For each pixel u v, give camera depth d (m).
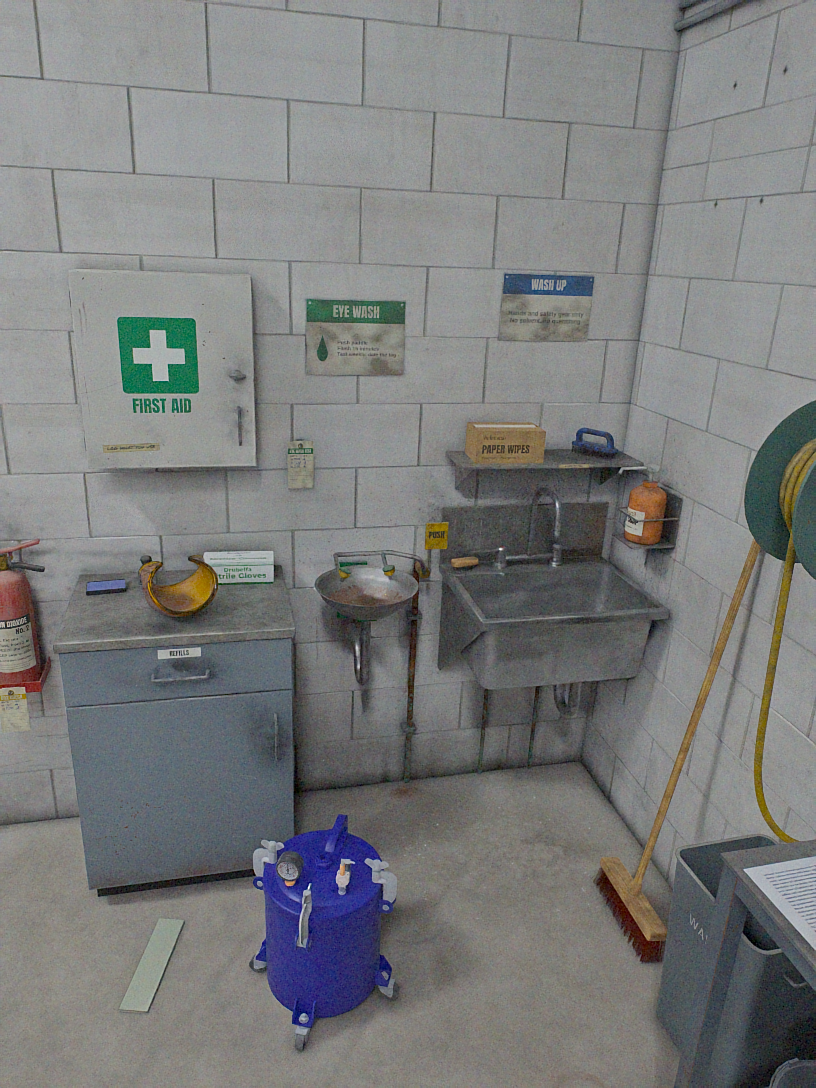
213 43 2.041
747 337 2.058
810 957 1.217
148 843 2.300
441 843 2.686
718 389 2.186
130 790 2.226
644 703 2.647
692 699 2.373
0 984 2.115
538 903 2.454
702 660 2.314
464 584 2.626
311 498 2.526
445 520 2.644
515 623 2.306
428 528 2.524
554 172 2.343
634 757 2.729
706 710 2.305
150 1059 1.937
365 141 2.201
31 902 2.380
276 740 2.230
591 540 2.797
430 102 2.203
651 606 2.471
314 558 2.600
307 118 2.149
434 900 2.449
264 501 2.495
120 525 2.421
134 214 2.137
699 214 2.235
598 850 2.684
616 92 2.303
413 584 2.416
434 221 2.316
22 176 2.049
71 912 2.350
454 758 3.013
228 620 2.184
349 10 2.083
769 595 2.017
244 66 2.074
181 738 2.204
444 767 3.017
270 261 2.256
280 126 2.141
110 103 2.037
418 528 2.646
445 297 2.400
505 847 2.680
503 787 2.982
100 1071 1.905
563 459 2.523
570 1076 1.939
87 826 2.235
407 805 2.864
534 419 2.603
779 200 1.920
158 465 2.235
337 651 2.740
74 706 2.110
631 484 2.668
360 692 2.819
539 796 2.941
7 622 2.292
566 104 2.284
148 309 2.088
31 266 2.125
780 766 2.004
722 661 2.221
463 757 3.021
